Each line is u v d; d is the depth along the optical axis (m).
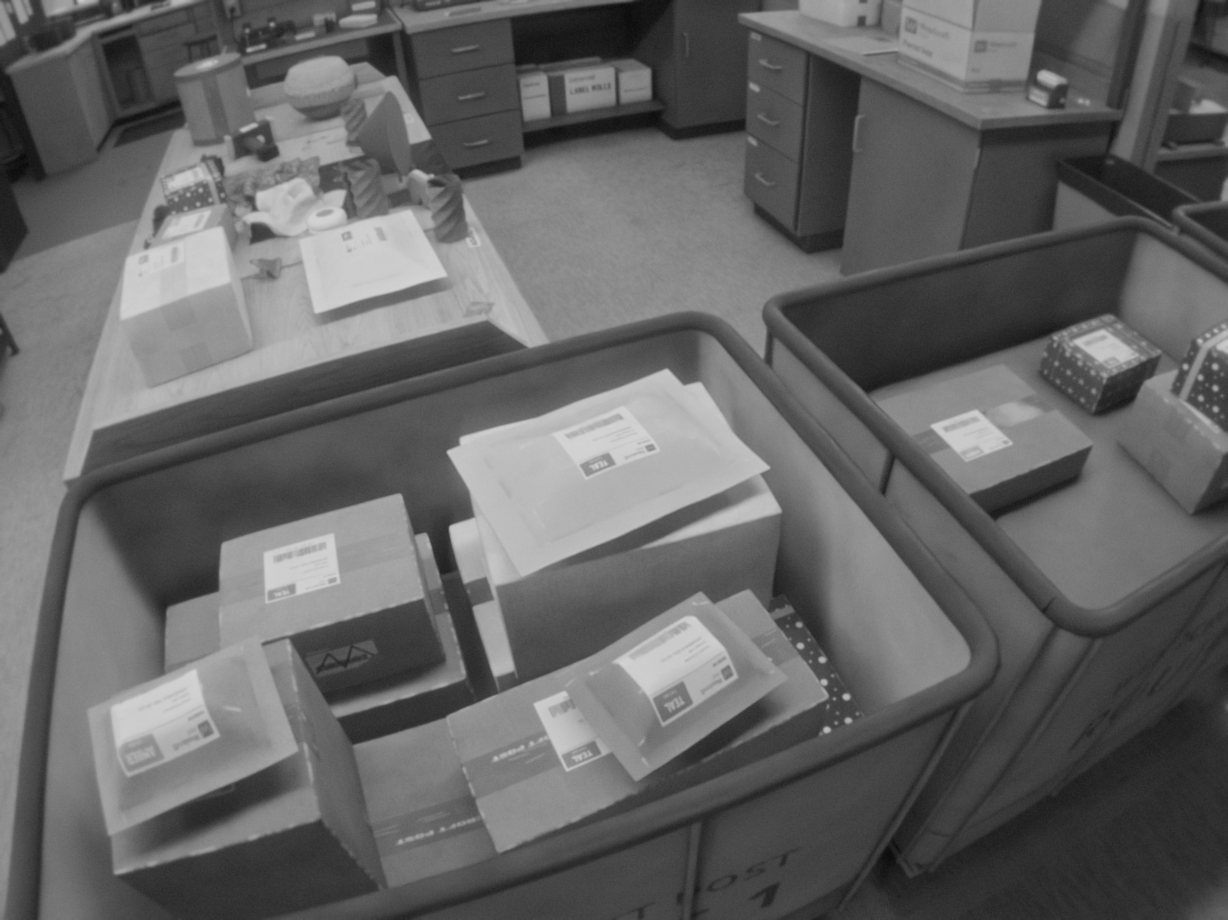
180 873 0.626
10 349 3.106
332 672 0.991
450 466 1.212
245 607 0.953
